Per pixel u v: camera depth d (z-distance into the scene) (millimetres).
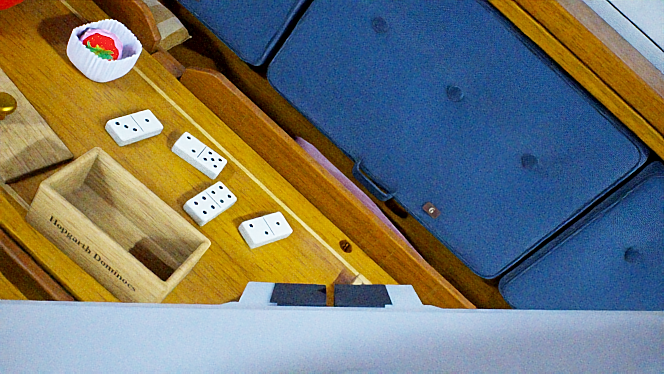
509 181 1077
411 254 699
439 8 999
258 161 716
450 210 1139
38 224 509
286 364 55
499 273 1155
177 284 549
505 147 1055
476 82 1030
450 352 59
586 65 941
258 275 614
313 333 63
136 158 621
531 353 59
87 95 636
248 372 53
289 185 719
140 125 634
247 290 115
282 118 1291
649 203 991
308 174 709
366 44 1083
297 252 661
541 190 1059
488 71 1011
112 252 492
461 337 63
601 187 1014
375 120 1125
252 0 1129
